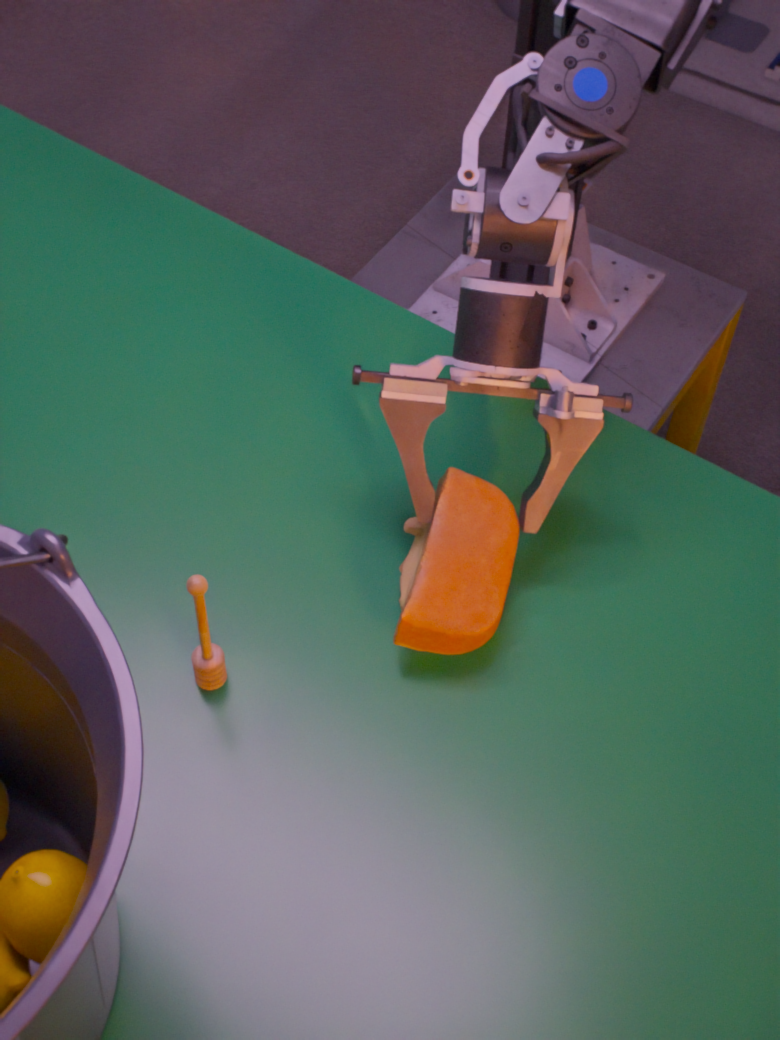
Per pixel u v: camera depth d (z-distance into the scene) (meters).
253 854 0.786
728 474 0.968
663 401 1.362
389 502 0.946
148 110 2.395
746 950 0.758
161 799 0.805
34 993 0.510
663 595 0.903
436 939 0.758
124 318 1.049
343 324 1.051
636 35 0.814
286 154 2.330
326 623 0.883
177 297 1.065
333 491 0.950
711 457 1.937
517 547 0.925
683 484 0.962
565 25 0.850
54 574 0.626
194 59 2.491
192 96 2.423
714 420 1.980
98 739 0.608
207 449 0.971
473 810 0.806
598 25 0.810
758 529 0.939
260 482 0.954
